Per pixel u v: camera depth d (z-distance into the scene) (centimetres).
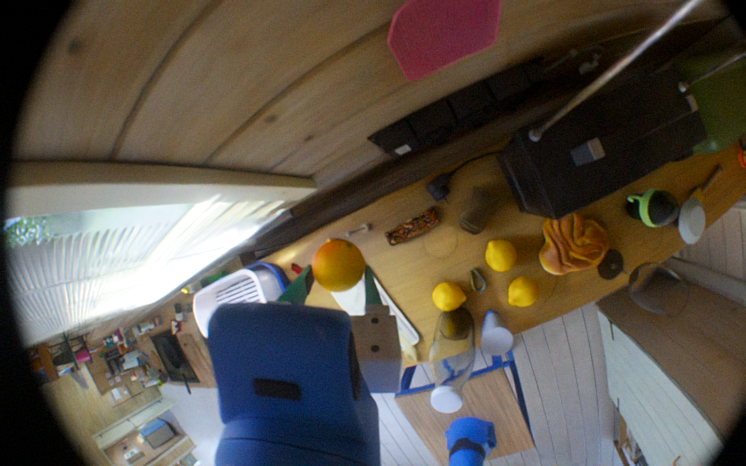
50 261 10.2
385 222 57.0
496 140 94.0
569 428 130.2
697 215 30.7
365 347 16.2
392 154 42.9
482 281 51.7
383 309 20.8
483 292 52.8
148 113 13.0
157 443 271.9
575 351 127.7
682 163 36.9
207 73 13.7
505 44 26.6
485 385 69.9
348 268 26.7
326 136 34.2
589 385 125.5
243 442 7.0
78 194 10.8
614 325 96.0
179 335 110.5
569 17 22.3
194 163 23.1
